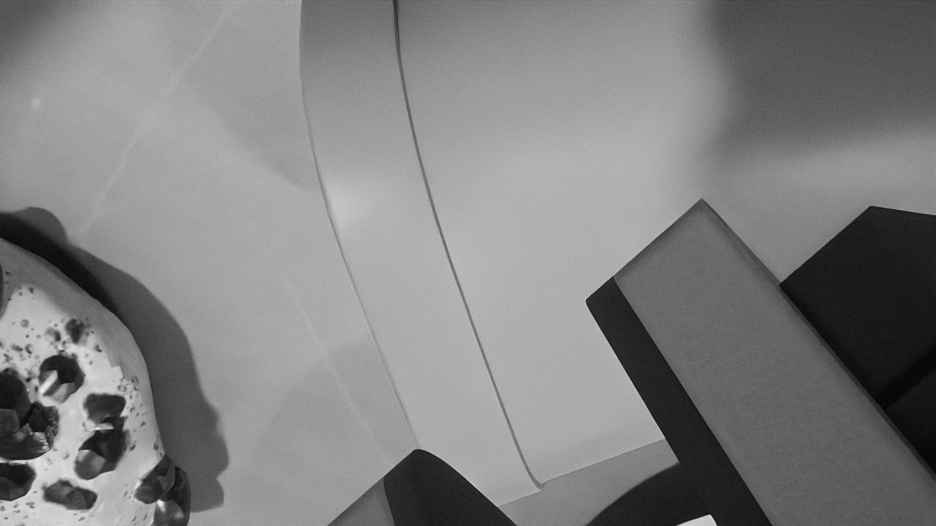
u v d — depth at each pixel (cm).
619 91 18.4
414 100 18.5
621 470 28.9
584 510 29.5
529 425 20.1
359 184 18.4
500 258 18.8
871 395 7.0
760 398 6.7
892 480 5.9
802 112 18.4
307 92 18.6
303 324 27.4
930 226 7.4
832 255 7.7
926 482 5.8
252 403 28.4
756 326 7.0
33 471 25.1
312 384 28.1
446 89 18.5
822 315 7.5
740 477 6.5
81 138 25.5
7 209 26.3
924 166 18.7
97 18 24.4
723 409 6.8
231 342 27.6
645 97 18.4
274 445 28.9
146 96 25.1
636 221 18.7
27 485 25.0
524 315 19.2
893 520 5.8
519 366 19.6
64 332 25.2
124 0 24.2
